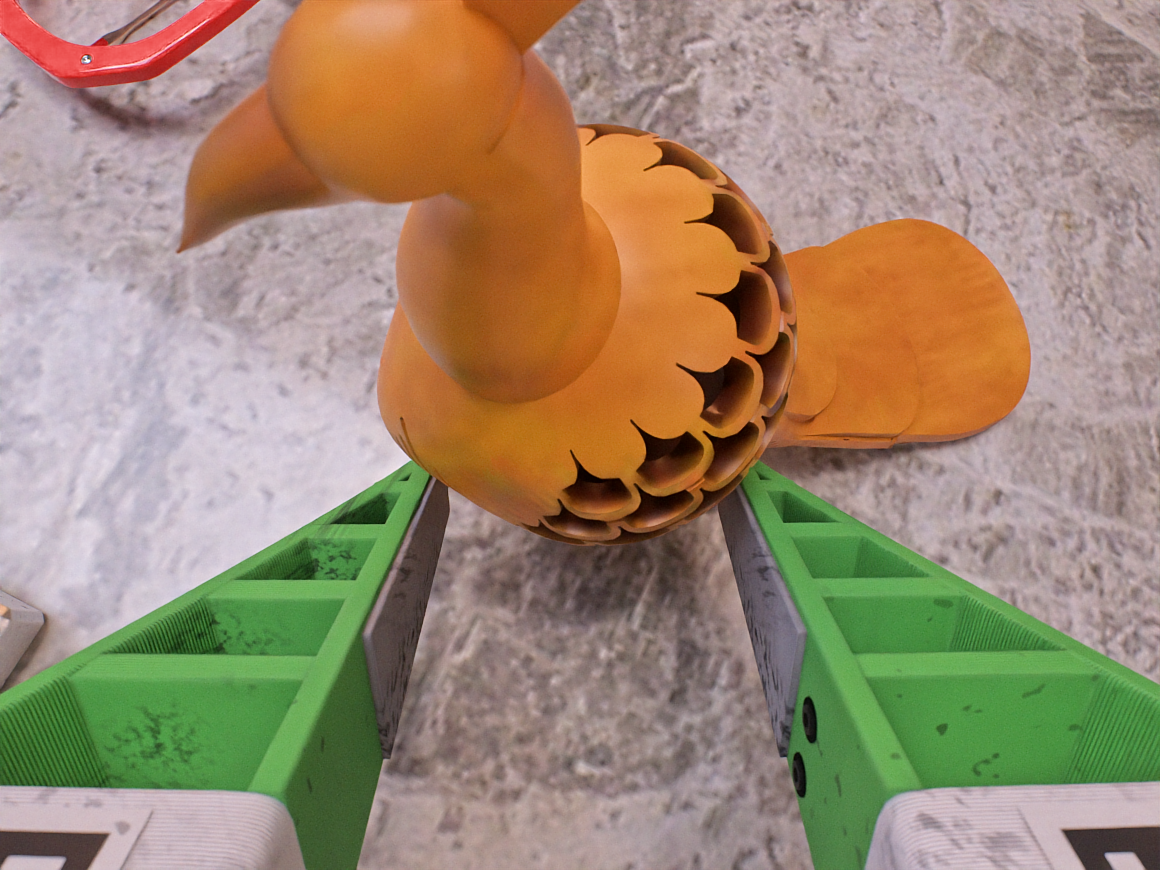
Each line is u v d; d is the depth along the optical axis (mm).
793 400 141
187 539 154
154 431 159
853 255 186
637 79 203
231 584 92
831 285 174
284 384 166
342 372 169
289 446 163
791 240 197
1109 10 241
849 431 159
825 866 78
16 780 73
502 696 156
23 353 159
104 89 178
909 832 59
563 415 85
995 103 221
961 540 181
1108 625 181
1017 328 192
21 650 141
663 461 94
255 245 173
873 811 65
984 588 179
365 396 168
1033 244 209
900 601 90
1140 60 237
